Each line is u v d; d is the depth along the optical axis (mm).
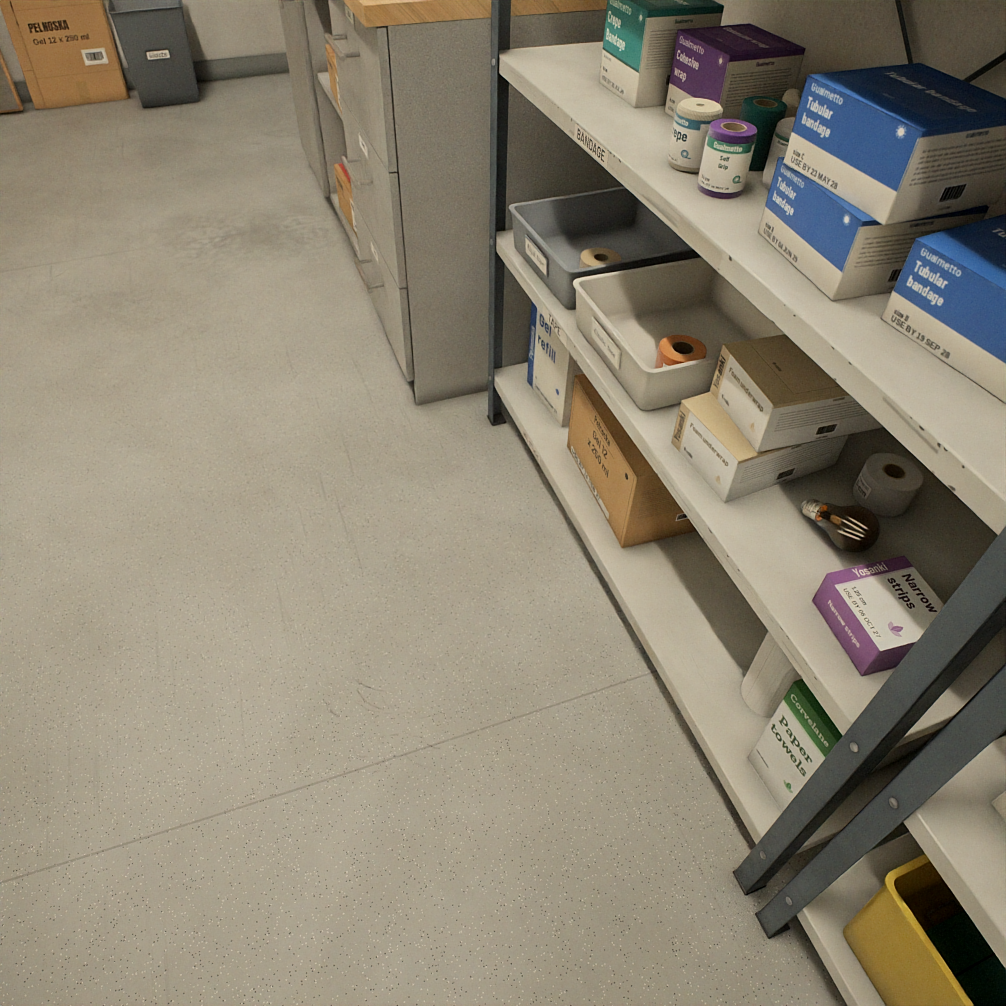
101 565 1543
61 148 3032
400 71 1348
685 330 1288
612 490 1394
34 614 1456
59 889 1113
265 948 1068
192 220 2600
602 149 1005
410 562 1567
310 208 2675
